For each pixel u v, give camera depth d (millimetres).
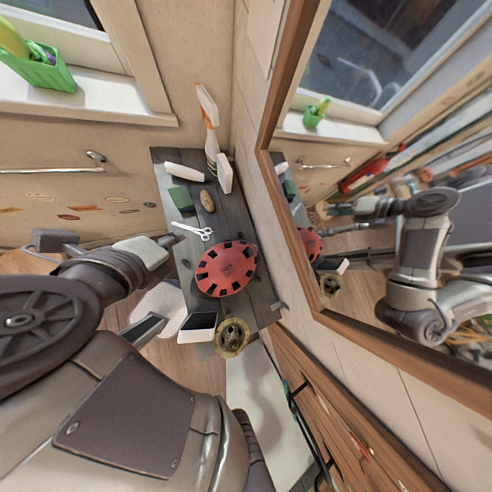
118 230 925
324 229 183
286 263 342
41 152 382
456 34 67
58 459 56
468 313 87
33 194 494
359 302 161
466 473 116
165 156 446
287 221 252
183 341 254
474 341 87
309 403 412
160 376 104
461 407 108
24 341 56
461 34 66
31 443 52
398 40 84
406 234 105
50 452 54
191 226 420
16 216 564
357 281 156
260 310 430
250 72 265
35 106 283
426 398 130
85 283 89
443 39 70
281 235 327
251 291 435
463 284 85
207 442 104
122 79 356
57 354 62
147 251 148
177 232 247
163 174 430
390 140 100
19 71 262
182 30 264
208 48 295
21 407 51
